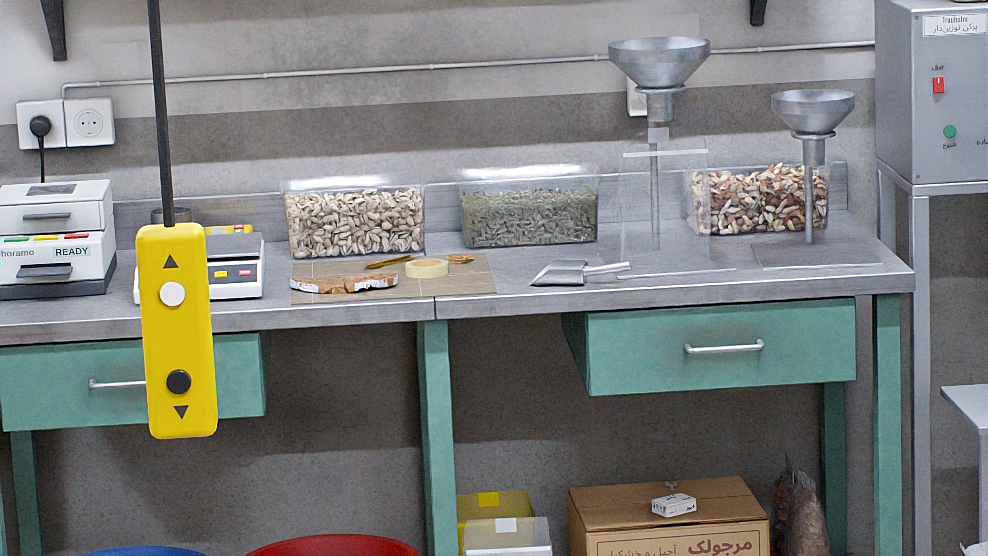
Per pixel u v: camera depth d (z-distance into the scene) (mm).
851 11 4608
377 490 4742
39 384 4086
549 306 4107
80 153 4568
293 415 4700
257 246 4259
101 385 4054
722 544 4370
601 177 4624
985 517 4160
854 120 4652
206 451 4703
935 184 4288
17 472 4617
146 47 4536
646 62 4125
